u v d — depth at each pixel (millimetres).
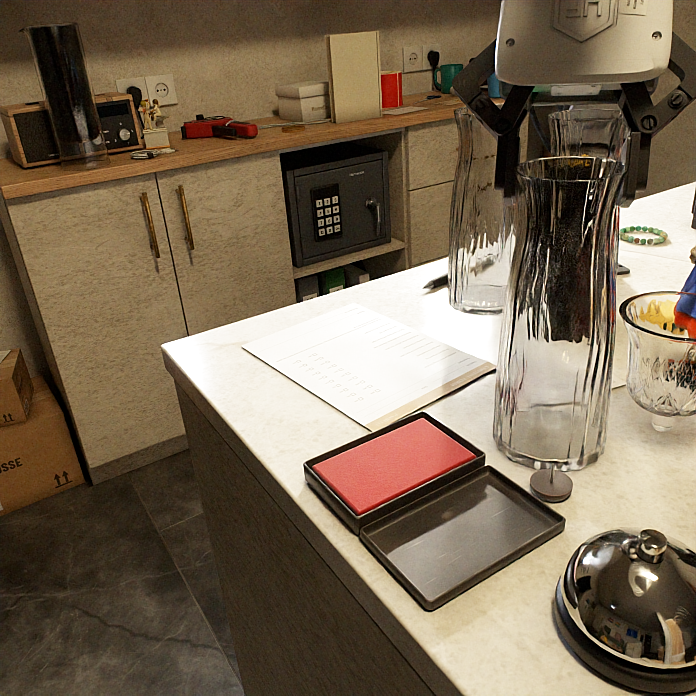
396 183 2111
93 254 1624
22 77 1741
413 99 2278
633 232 892
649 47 377
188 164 1650
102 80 1846
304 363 620
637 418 508
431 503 433
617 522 410
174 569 1609
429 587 371
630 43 379
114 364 1757
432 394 555
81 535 1739
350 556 400
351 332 672
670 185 2519
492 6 2464
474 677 323
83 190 1558
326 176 1960
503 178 420
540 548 395
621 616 306
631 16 378
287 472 477
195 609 1495
